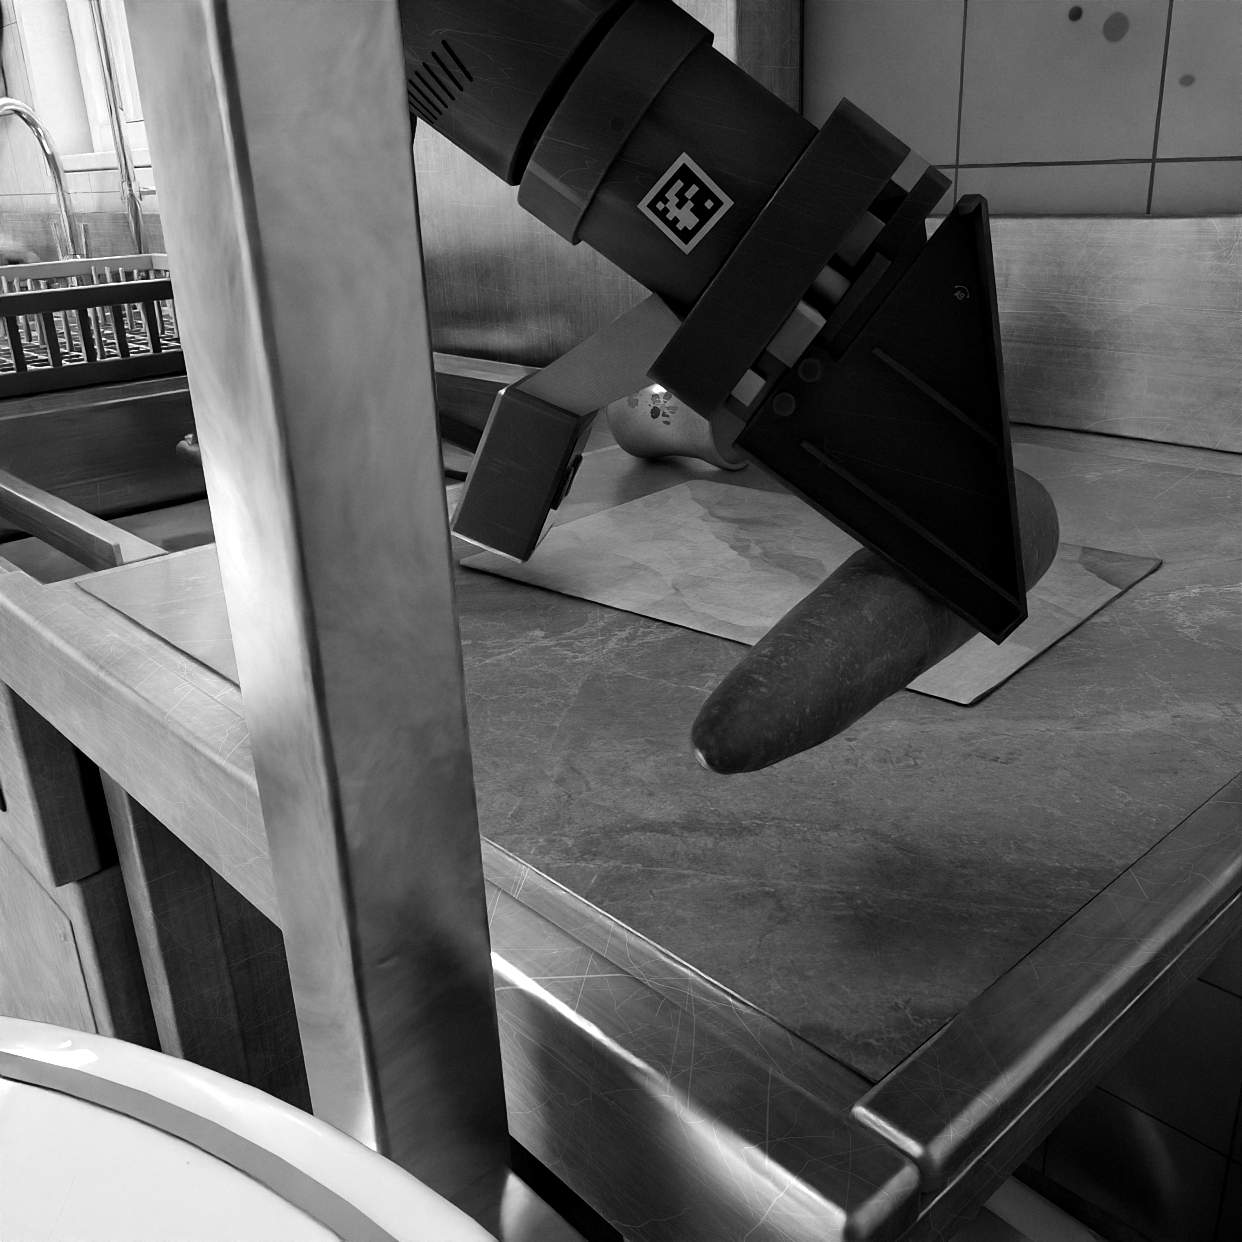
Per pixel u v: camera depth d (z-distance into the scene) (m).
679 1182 0.259
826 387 0.272
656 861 0.356
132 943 0.721
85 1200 0.105
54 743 0.660
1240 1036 0.924
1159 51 0.776
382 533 0.215
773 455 0.277
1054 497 0.702
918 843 0.359
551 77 0.272
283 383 0.196
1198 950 0.317
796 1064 0.277
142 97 0.199
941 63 0.890
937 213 0.926
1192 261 0.775
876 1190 0.228
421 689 0.230
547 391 0.309
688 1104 0.251
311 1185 0.103
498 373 1.212
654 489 0.757
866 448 0.275
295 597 0.208
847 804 0.382
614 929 0.328
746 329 0.263
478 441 0.329
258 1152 0.107
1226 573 0.569
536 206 0.295
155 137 0.200
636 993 0.284
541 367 1.206
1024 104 0.852
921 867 0.347
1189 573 0.571
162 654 0.532
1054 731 0.424
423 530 0.221
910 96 0.916
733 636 0.514
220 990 0.698
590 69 0.269
